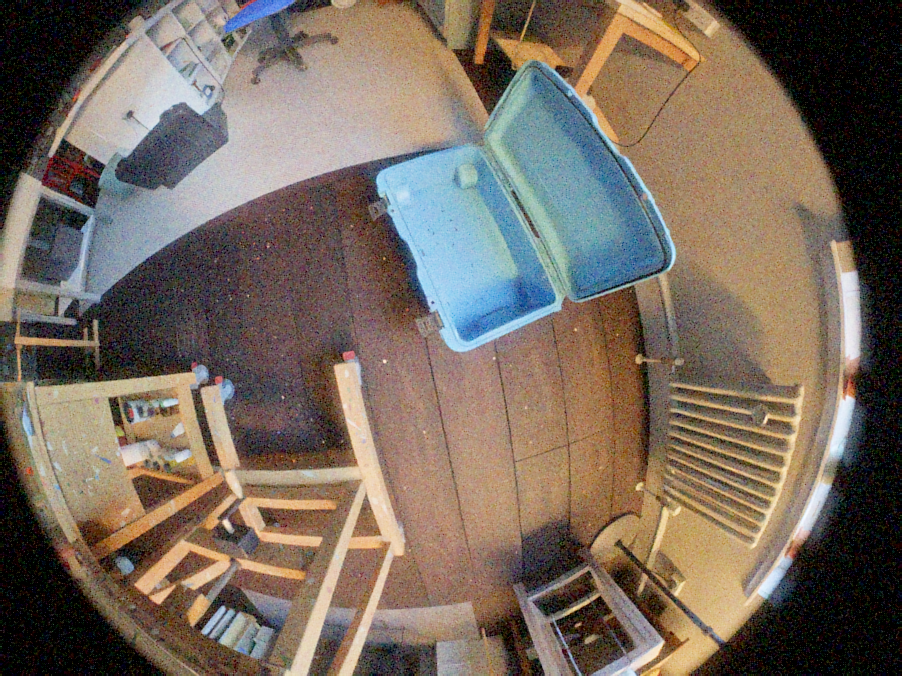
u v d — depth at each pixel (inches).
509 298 32.29
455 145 34.61
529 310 31.96
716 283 18.43
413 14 37.44
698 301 21.97
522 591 28.07
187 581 10.41
